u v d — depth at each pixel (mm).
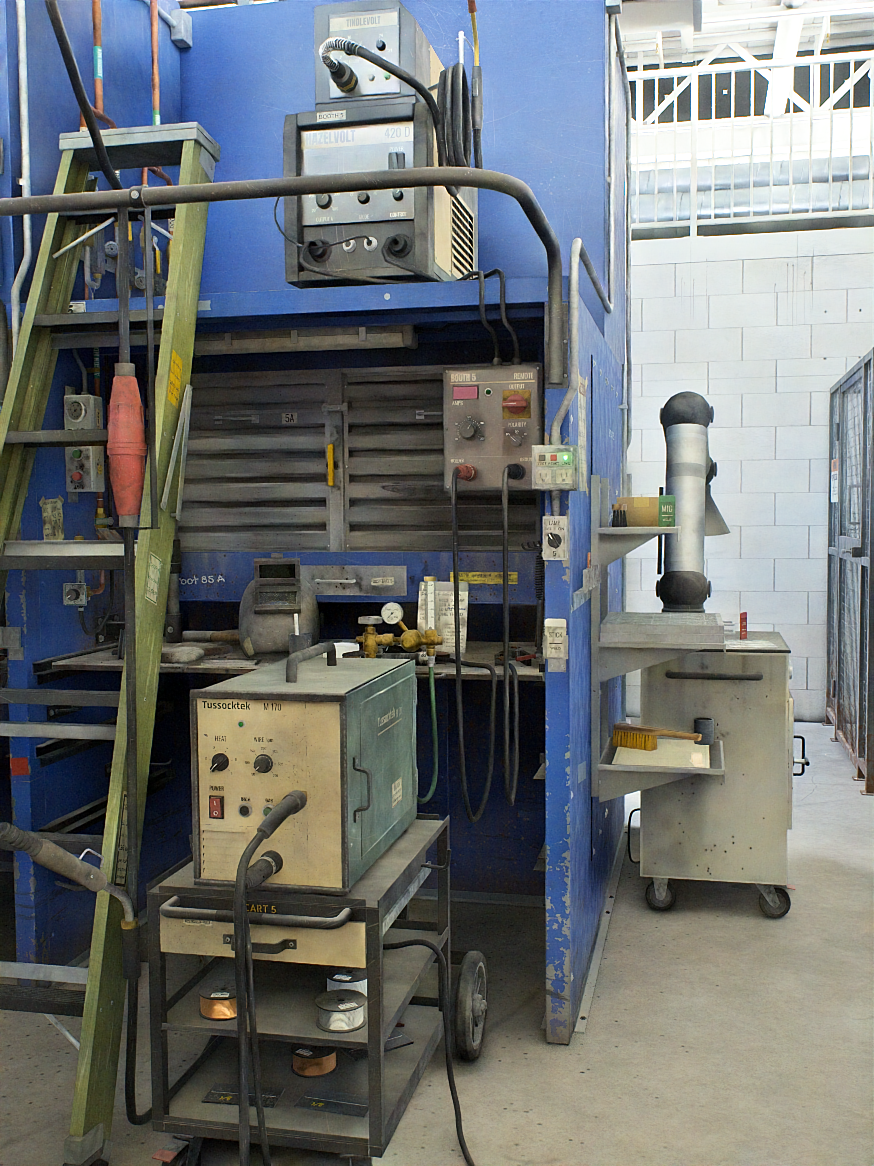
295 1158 2384
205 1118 2249
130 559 2326
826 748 6431
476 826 3942
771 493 7184
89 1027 2313
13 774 3160
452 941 3583
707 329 7205
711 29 11603
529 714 3878
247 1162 1959
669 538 3978
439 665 3113
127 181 3667
